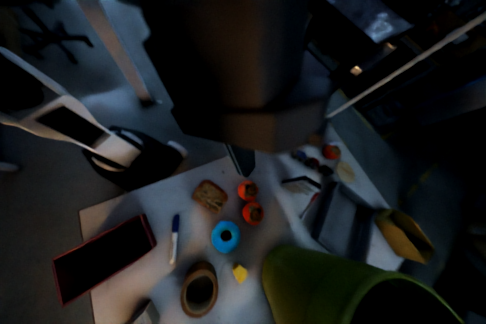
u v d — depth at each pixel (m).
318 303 0.194
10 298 0.730
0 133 0.978
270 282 0.326
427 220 1.629
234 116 0.060
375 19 0.579
